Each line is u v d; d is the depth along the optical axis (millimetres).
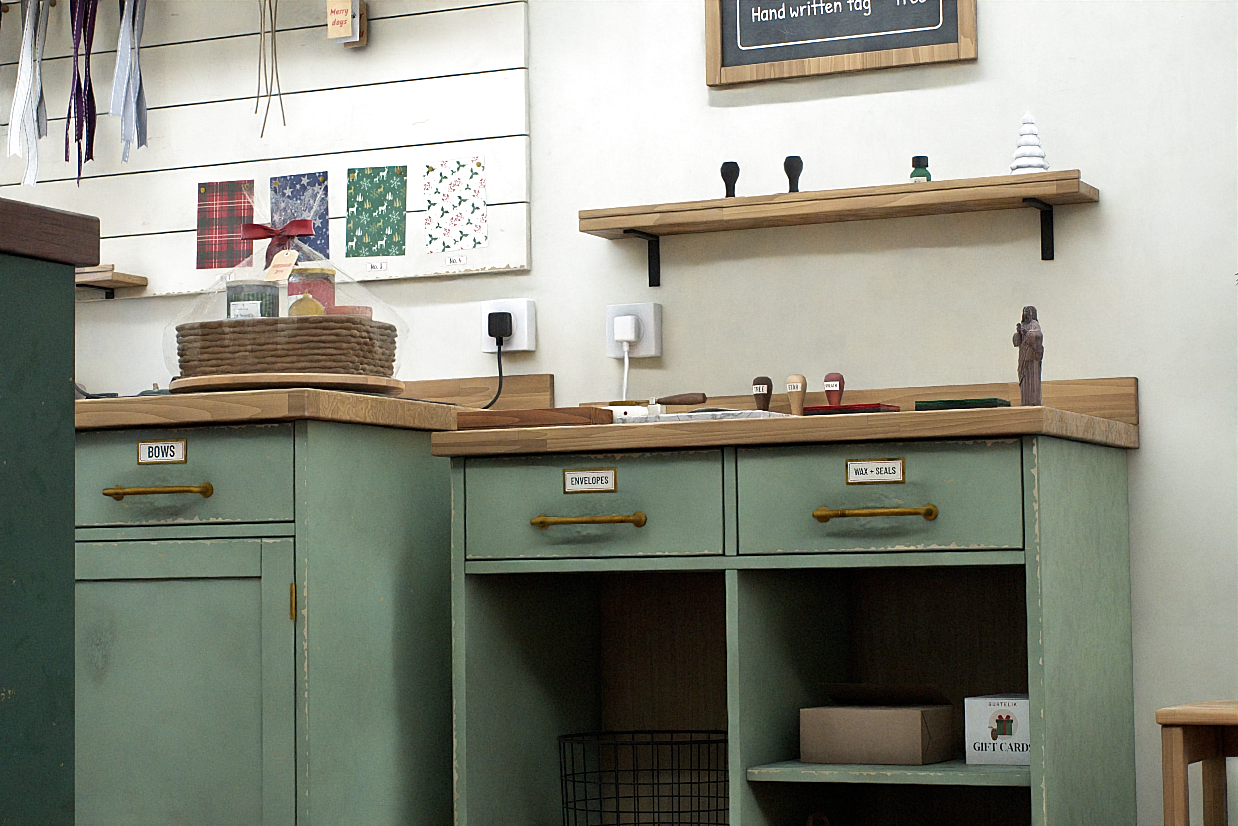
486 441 3716
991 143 3939
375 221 4373
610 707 4132
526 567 3712
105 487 3735
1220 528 3759
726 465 3588
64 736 2023
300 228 3912
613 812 3717
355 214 4391
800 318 4057
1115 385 3815
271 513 3611
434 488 3904
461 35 4323
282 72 4471
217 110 4524
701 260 4135
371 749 3710
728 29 4123
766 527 3556
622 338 4121
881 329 3998
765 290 4085
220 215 4509
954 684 3890
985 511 3424
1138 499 3812
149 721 3688
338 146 4414
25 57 4612
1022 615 3851
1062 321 3876
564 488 3690
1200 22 3812
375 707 3724
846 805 3913
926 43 3979
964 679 3884
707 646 4066
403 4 4374
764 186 4095
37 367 2011
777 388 4067
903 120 4002
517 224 4258
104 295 4607
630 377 4178
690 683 4075
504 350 4239
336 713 3629
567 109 4253
